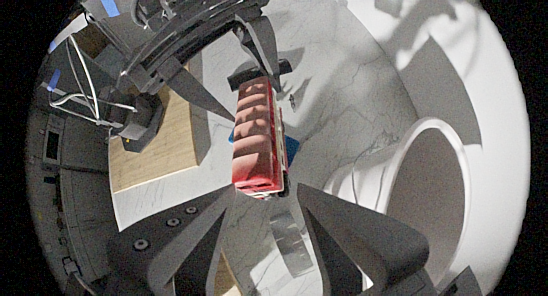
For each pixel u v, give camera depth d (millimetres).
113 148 348
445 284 218
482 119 142
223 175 370
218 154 377
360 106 411
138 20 71
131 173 341
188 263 52
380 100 419
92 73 805
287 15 462
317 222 75
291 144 378
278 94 405
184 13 72
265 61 130
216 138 382
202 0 72
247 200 364
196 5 72
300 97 406
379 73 437
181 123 368
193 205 56
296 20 458
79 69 520
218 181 367
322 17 470
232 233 351
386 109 415
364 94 418
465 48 111
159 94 379
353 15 490
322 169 381
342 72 426
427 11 162
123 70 412
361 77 428
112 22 201
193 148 360
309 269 224
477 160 183
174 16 68
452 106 252
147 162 349
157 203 350
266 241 351
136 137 335
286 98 404
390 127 407
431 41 225
